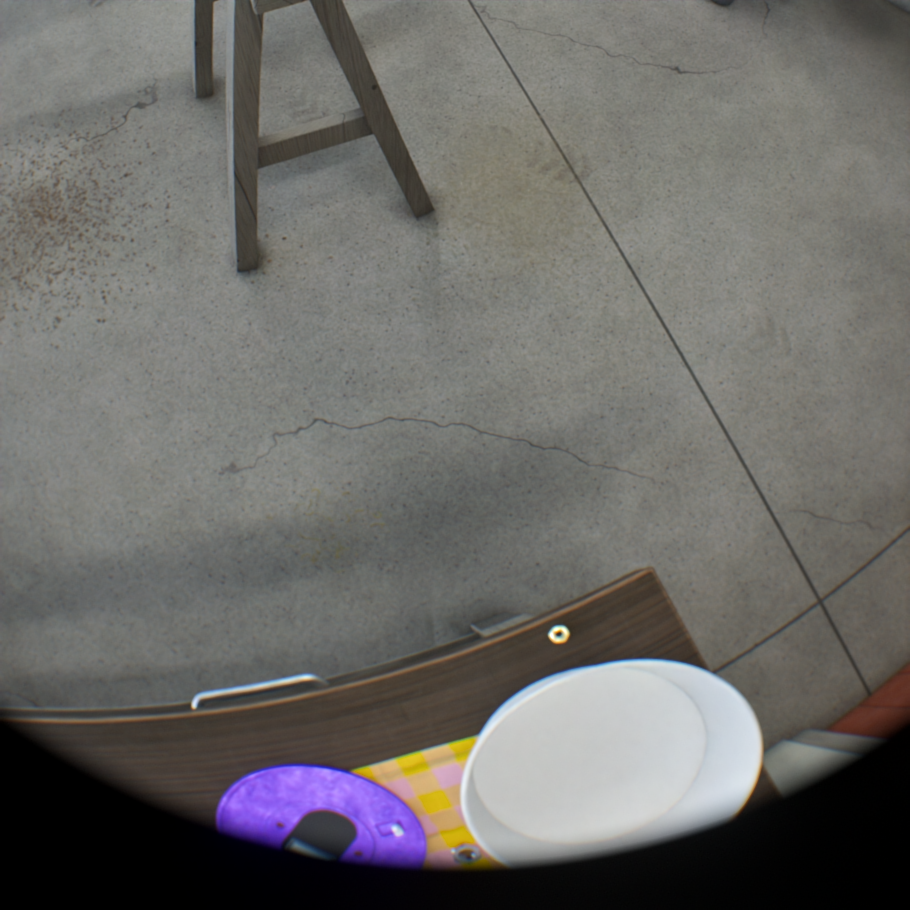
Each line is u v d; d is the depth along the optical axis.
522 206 1.572
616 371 1.316
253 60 1.073
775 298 1.413
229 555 1.033
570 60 1.864
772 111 1.765
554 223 1.545
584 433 1.230
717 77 1.839
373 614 0.980
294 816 0.225
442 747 0.279
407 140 1.683
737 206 1.574
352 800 0.240
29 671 0.767
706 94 1.799
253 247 1.388
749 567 1.019
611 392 1.286
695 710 0.283
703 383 1.291
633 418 1.248
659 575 1.027
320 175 1.610
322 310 1.392
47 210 1.497
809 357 1.314
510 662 0.324
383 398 1.273
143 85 1.765
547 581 1.030
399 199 1.576
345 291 1.423
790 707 0.787
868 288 1.415
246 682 0.857
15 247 1.421
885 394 1.236
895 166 1.645
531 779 0.256
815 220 1.544
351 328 1.369
